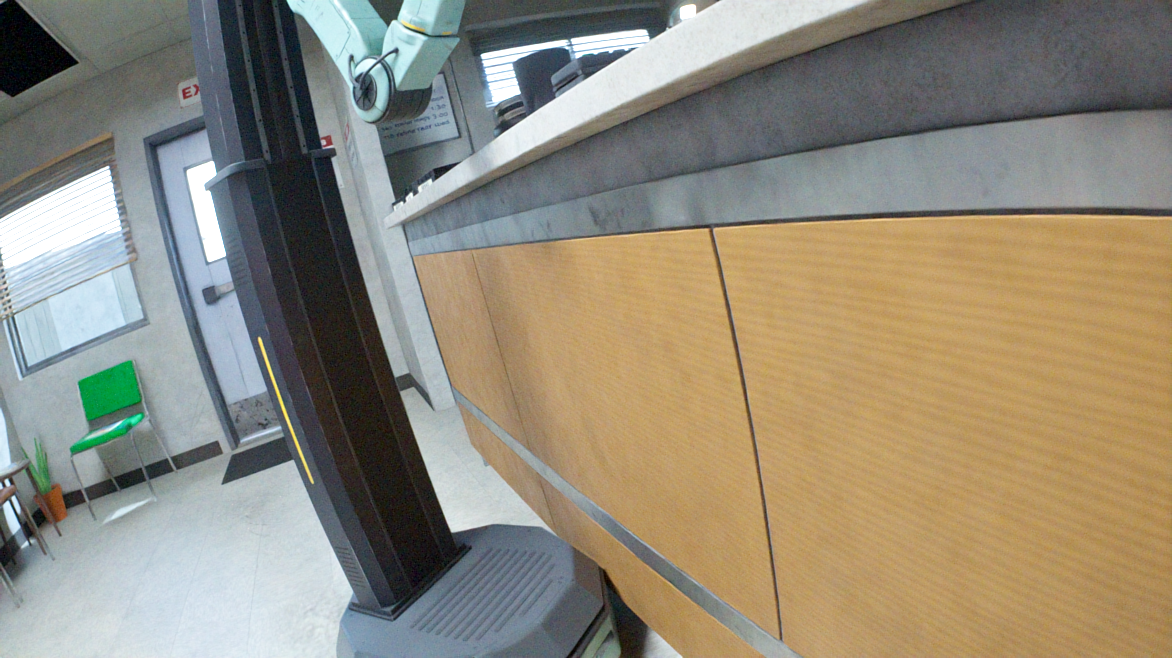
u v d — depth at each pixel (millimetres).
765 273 523
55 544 2503
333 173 1127
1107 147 213
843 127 393
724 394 645
